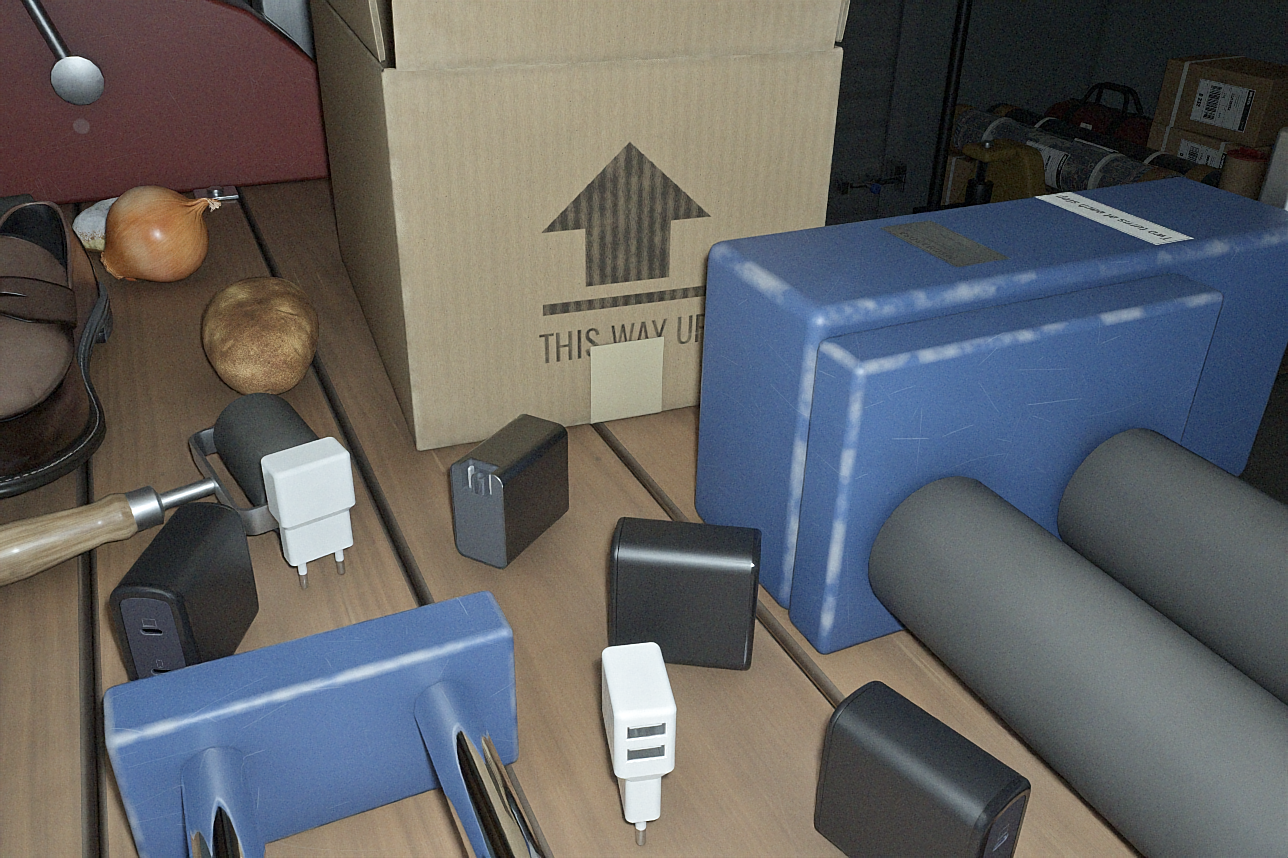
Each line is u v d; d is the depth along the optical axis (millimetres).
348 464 505
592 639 502
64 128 1008
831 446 449
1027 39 3183
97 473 618
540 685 474
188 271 861
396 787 410
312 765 387
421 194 575
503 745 424
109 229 835
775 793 424
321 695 375
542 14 552
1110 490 487
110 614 510
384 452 646
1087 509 495
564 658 490
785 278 474
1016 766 439
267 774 380
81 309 738
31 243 667
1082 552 509
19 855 390
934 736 362
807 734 452
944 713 465
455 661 394
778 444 490
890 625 503
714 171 632
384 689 386
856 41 2861
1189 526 456
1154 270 520
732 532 465
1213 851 326
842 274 480
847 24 2831
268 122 1083
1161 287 503
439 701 387
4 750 434
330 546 522
